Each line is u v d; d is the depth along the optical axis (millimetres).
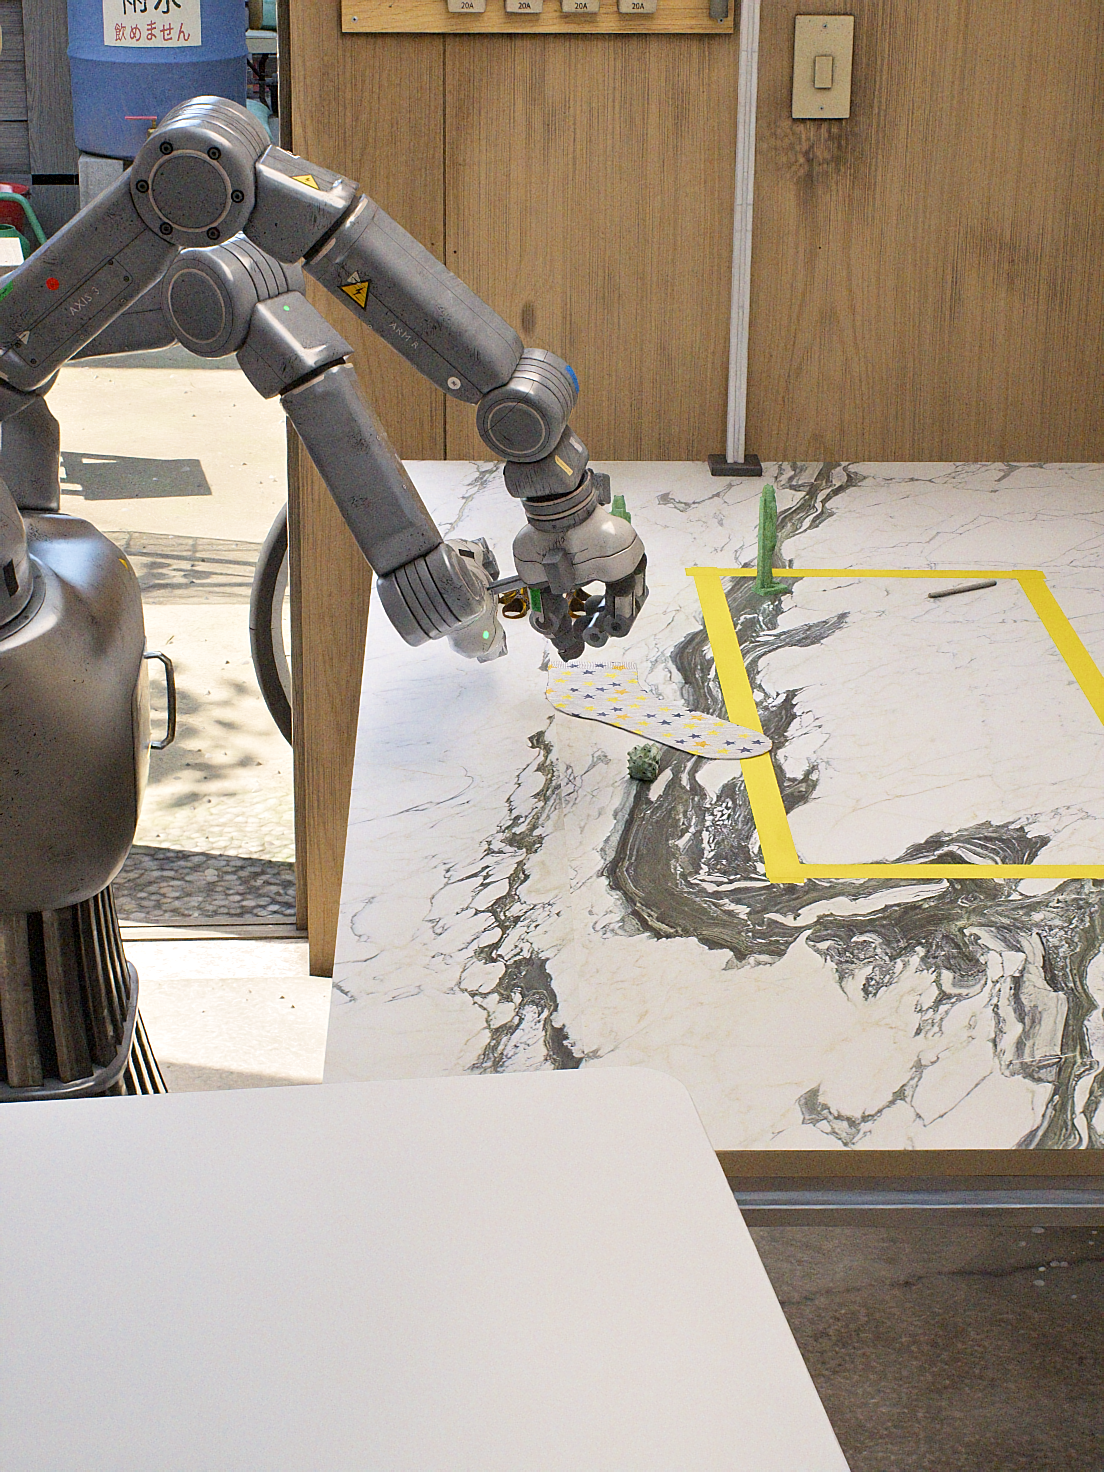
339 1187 1476
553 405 2235
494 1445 1263
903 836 2342
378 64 3386
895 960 2116
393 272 2197
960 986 2076
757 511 3244
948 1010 2038
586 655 2763
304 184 2179
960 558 3080
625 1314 1365
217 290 2405
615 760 2498
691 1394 1302
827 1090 1921
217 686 4861
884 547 3116
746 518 3216
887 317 3535
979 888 2244
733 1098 1909
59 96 8055
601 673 2707
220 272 2398
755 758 2506
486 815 2375
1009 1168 1852
